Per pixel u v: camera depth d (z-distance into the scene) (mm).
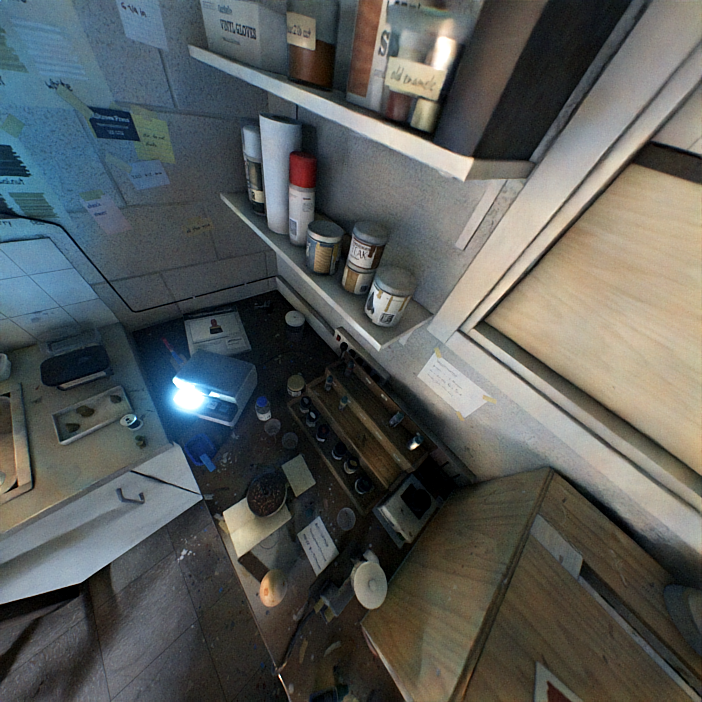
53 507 500
